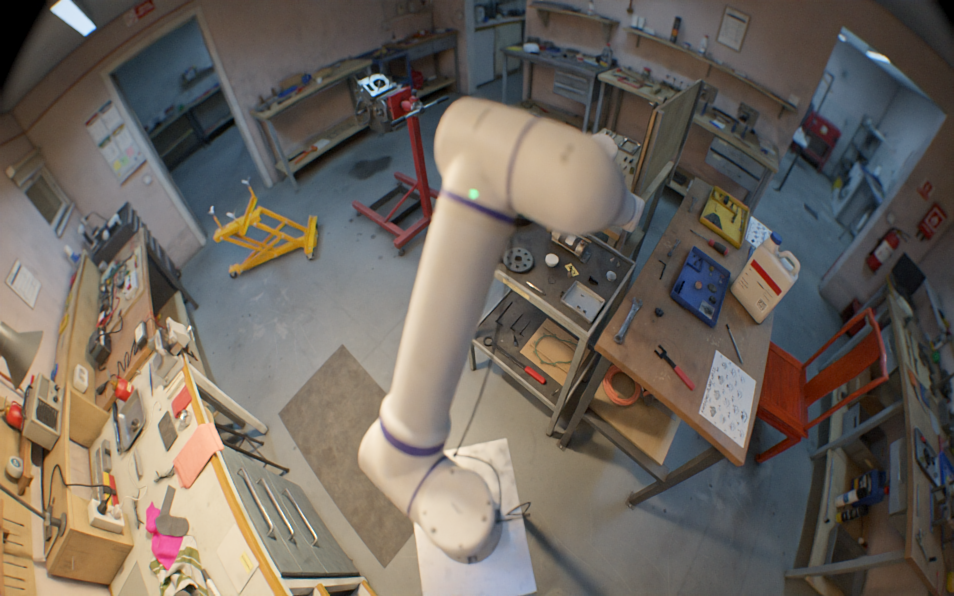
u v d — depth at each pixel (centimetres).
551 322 174.8
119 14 78.7
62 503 41.6
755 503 153.4
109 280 119.2
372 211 252.9
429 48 324.8
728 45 171.1
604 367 106.5
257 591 63.6
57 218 98.4
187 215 240.1
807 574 113.8
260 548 70.9
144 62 259.2
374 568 145.7
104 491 63.0
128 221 152.5
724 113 210.6
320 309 221.1
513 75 458.9
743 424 83.7
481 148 40.1
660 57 221.7
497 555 80.6
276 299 228.0
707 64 196.3
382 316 216.3
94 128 112.2
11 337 20.7
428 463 64.2
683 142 138.5
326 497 161.3
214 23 155.9
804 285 240.0
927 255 117.7
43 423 44.5
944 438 70.9
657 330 99.4
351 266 240.2
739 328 100.4
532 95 346.5
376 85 175.9
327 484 164.3
